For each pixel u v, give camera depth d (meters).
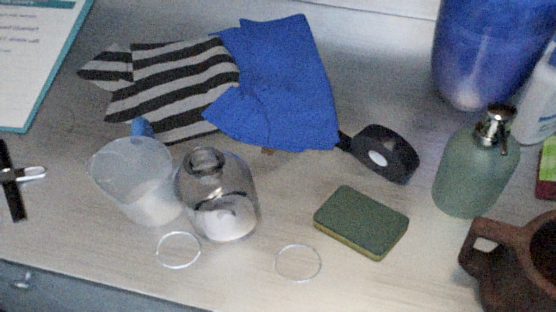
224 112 0.862
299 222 0.785
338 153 0.837
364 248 0.730
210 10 1.001
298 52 0.933
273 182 0.819
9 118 0.900
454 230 0.766
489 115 0.600
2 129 0.891
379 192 0.801
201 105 0.873
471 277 0.732
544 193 0.776
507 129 0.614
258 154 0.845
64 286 0.975
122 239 0.788
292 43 0.944
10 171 0.839
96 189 0.831
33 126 0.895
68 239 0.793
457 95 0.814
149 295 0.746
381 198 0.796
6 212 0.820
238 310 0.728
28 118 0.899
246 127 0.861
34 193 0.834
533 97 0.738
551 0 0.639
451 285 0.728
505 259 0.607
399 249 0.757
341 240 0.756
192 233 0.786
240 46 0.945
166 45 0.946
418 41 0.936
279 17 0.982
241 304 0.732
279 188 0.814
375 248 0.726
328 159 0.833
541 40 0.701
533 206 0.777
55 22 1.001
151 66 0.919
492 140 0.628
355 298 0.727
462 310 0.711
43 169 0.854
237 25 0.979
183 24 0.988
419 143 0.838
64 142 0.876
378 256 0.730
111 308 1.050
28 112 0.904
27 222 0.810
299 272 0.749
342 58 0.928
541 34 0.688
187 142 0.863
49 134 0.886
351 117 0.868
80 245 0.787
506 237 0.578
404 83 0.895
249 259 0.762
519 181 0.797
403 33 0.947
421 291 0.727
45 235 0.798
